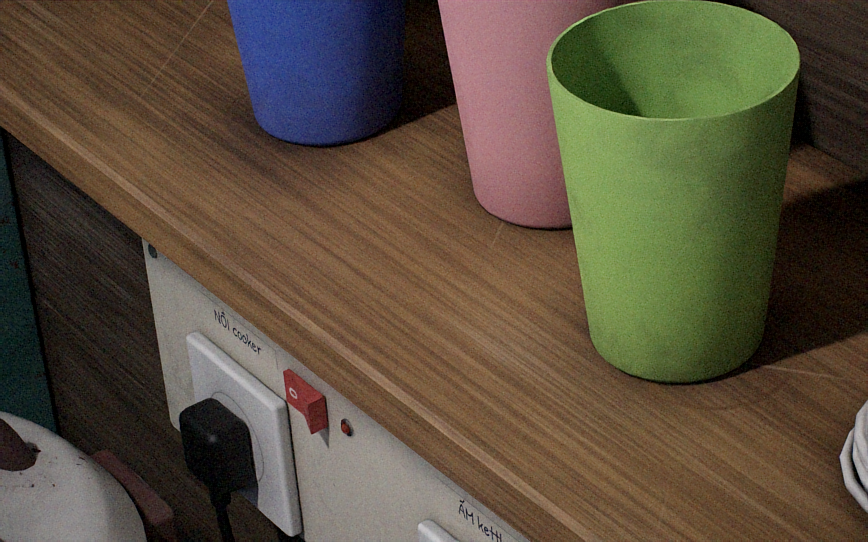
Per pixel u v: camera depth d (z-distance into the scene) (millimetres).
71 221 1406
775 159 662
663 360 693
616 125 645
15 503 1124
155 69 884
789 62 673
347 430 1122
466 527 1065
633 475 666
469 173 807
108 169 827
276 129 829
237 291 772
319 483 1178
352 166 816
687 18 698
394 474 1104
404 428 711
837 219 768
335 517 1178
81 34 913
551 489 664
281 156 825
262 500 1222
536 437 684
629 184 656
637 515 652
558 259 760
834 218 769
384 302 746
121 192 821
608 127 647
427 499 1086
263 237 782
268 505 1218
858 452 651
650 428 684
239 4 803
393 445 1093
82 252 1410
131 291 1370
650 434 681
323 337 735
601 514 653
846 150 796
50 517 1119
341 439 1137
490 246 769
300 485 1198
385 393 713
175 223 795
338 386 737
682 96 710
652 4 697
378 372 716
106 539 1116
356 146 827
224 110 855
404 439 714
